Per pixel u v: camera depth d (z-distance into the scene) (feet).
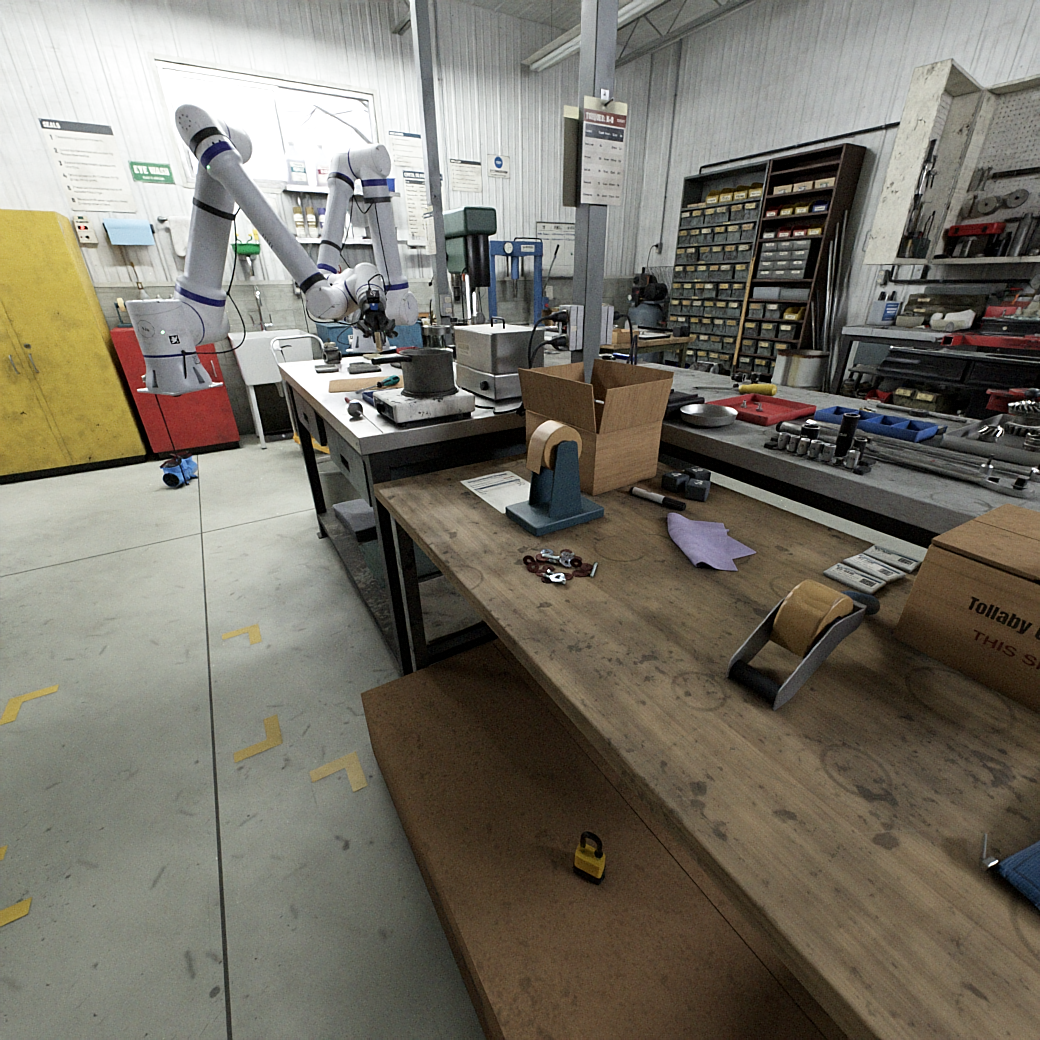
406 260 15.186
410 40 13.184
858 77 12.123
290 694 5.443
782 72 13.508
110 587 7.399
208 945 3.394
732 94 14.771
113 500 10.355
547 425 3.084
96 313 11.223
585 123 3.714
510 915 2.875
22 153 10.486
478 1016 3.009
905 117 9.160
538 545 3.006
